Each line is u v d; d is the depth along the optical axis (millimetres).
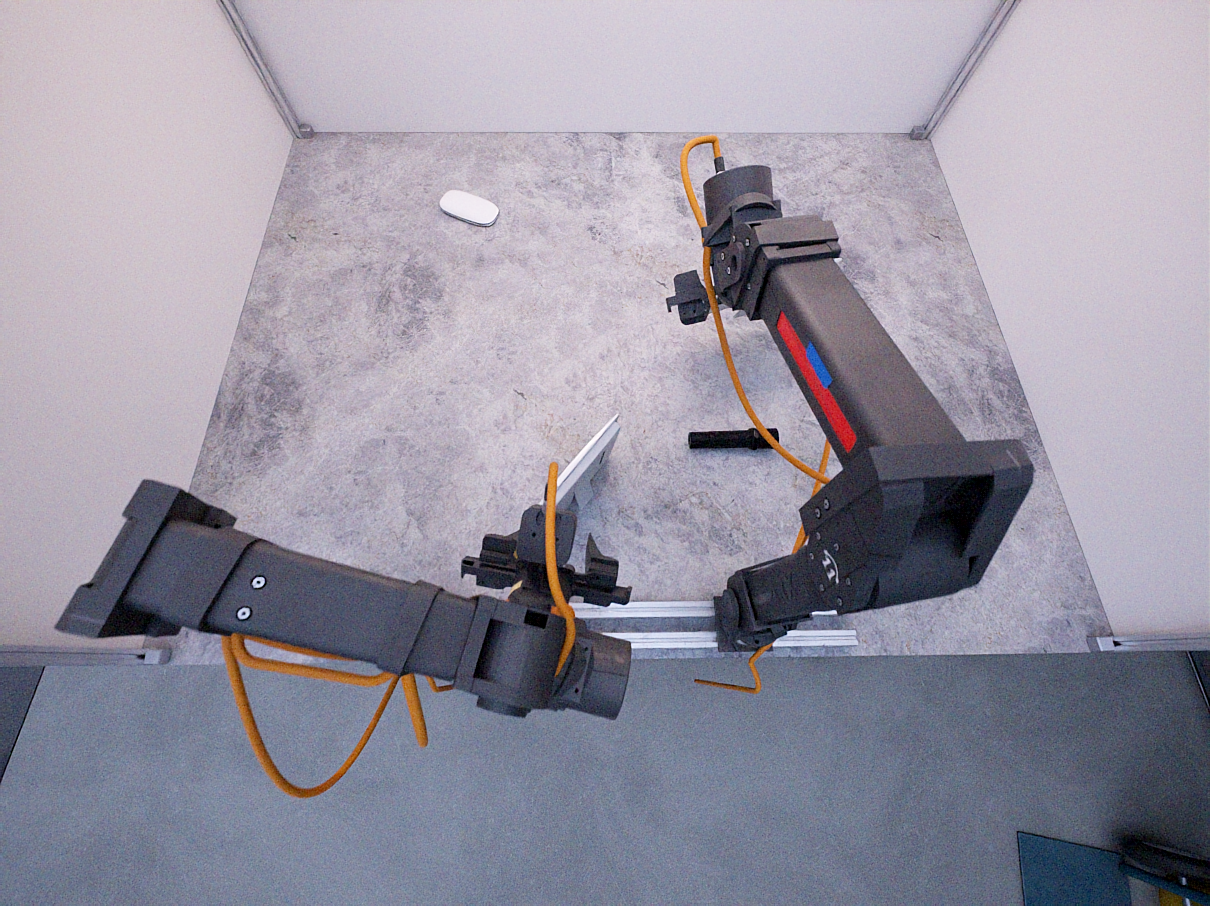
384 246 938
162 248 716
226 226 844
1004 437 807
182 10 754
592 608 685
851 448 318
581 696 398
